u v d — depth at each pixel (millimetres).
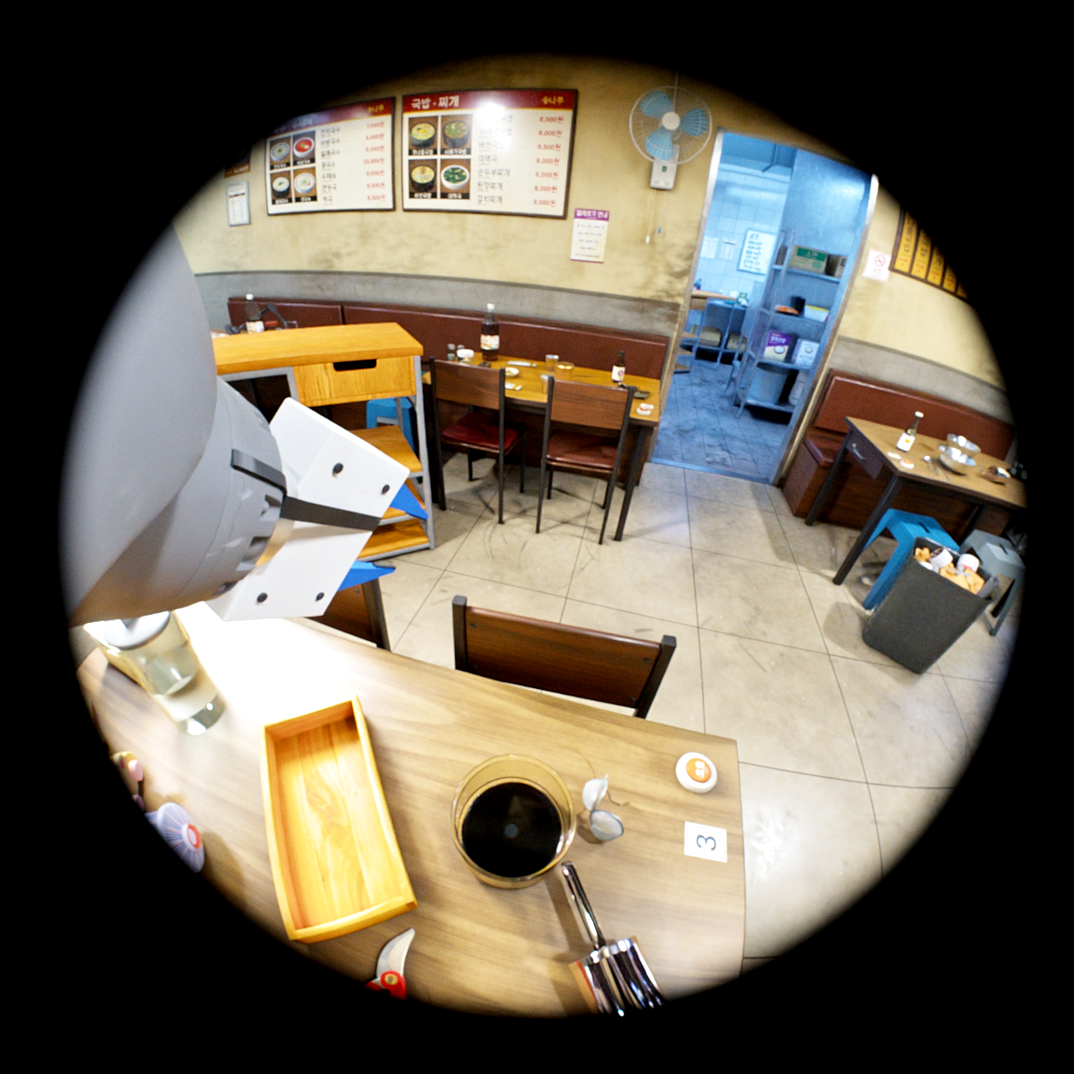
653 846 542
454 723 670
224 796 529
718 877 510
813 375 2579
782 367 4209
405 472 272
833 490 2552
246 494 142
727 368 6009
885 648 1757
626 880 505
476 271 2684
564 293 2646
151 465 70
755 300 4148
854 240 2142
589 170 2221
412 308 2859
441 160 2317
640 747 662
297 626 794
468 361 2172
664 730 689
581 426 2716
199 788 530
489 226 2510
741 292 5889
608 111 2018
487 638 729
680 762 633
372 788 528
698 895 491
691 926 460
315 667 726
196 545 126
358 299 2951
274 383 3056
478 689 725
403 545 2044
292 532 210
